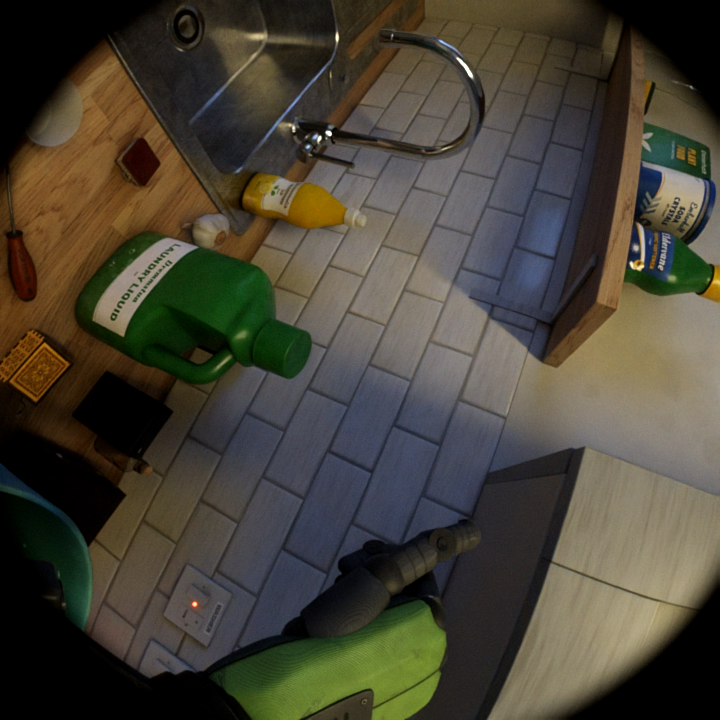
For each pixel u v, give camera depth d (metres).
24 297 0.333
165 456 0.574
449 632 0.334
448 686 0.251
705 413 0.503
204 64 0.610
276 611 0.471
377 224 0.697
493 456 0.519
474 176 0.715
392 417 0.555
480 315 0.601
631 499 0.194
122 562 0.517
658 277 0.461
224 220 0.511
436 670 0.150
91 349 0.453
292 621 0.146
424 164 0.745
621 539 0.187
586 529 0.191
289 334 0.378
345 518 0.509
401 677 0.137
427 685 0.148
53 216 0.350
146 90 0.386
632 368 0.544
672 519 0.186
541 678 0.166
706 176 0.506
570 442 0.516
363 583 0.157
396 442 0.540
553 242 0.637
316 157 0.642
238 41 0.653
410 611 0.153
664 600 0.170
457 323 0.601
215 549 0.511
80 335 0.431
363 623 0.143
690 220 0.468
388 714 0.136
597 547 0.187
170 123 0.436
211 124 0.636
